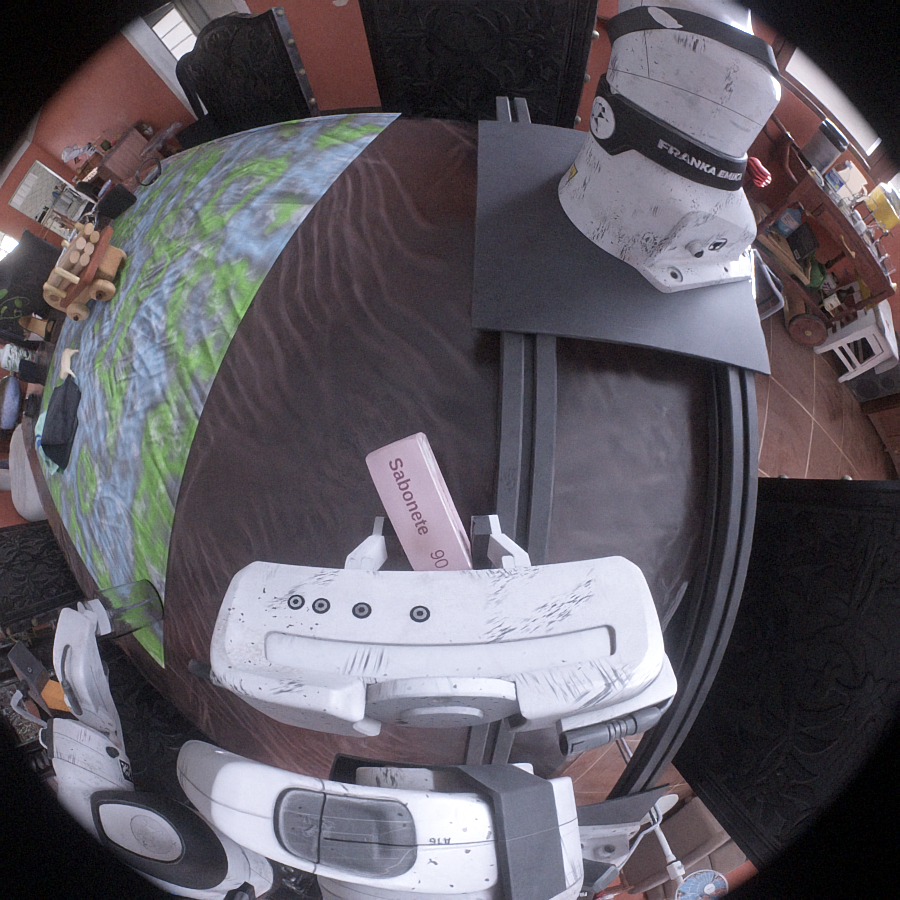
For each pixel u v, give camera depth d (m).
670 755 0.189
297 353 0.298
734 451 0.216
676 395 0.263
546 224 0.239
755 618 0.254
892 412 0.512
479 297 0.238
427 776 0.061
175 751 0.265
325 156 0.323
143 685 0.359
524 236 0.239
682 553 0.251
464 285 0.288
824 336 0.734
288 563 0.283
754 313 0.214
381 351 0.290
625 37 0.050
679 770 0.204
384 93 0.430
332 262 0.304
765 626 0.229
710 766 0.162
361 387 0.289
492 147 0.251
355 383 0.290
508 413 0.236
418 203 0.301
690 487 0.256
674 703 0.206
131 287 0.349
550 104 0.367
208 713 0.280
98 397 0.337
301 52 0.676
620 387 0.269
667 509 0.257
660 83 0.068
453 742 0.254
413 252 0.296
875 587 0.078
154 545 0.301
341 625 0.120
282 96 0.421
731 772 0.124
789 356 0.941
